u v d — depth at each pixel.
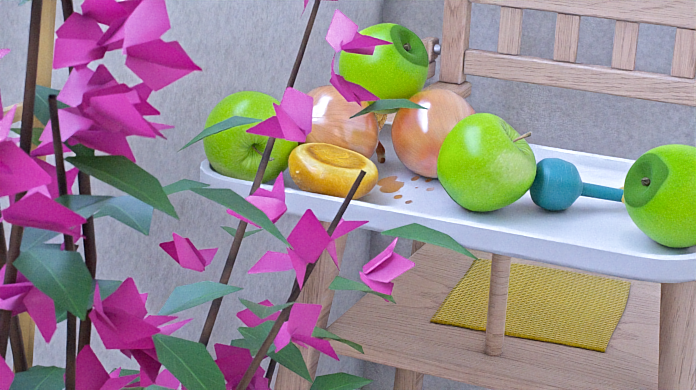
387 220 1.084
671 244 1.059
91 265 0.699
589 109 1.704
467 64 1.593
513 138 1.128
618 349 1.363
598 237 1.090
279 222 1.589
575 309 1.448
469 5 1.581
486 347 1.335
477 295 1.473
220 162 1.146
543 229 1.102
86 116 0.606
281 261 0.737
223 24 1.383
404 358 1.331
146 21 0.570
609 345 1.372
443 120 1.183
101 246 1.238
